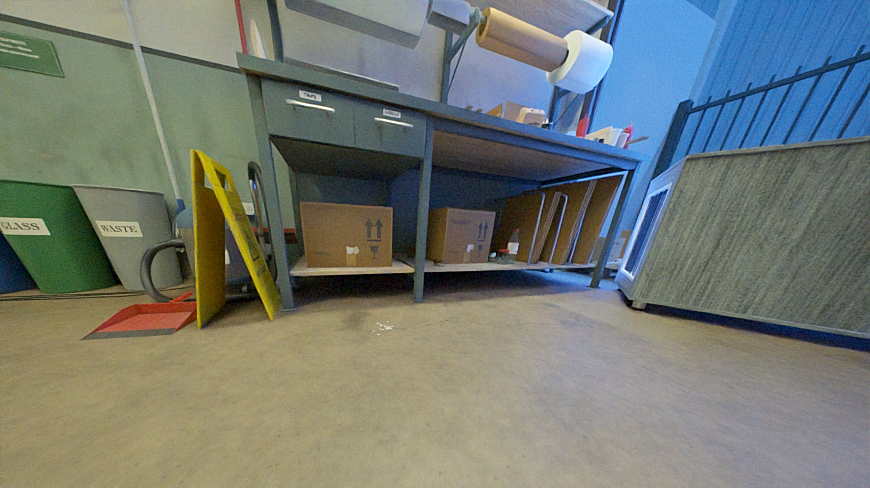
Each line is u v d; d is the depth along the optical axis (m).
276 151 1.372
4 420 0.414
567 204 1.519
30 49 0.978
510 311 1.091
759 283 0.922
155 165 1.223
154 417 0.434
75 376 0.534
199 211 0.701
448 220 1.279
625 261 1.510
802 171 0.809
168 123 1.187
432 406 0.489
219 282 0.919
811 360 0.750
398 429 0.430
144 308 0.876
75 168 1.134
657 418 0.482
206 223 0.756
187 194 1.305
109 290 1.149
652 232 1.117
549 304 1.223
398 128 0.869
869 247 0.769
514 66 1.661
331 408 0.472
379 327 0.859
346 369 0.602
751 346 0.832
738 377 0.640
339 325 0.862
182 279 1.335
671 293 1.081
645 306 1.259
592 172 1.609
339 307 1.048
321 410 0.466
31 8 0.949
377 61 1.388
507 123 0.989
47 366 0.564
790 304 0.889
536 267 1.436
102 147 1.140
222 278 0.948
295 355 0.655
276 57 1.204
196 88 1.178
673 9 1.931
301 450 0.383
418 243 1.082
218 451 0.375
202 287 0.770
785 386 0.608
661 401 0.533
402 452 0.387
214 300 0.885
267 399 0.489
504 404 0.503
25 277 1.098
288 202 1.480
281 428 0.422
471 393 0.533
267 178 0.801
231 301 1.031
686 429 0.458
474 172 1.763
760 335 0.934
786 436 0.451
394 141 0.879
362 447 0.392
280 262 0.906
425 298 1.236
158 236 1.160
